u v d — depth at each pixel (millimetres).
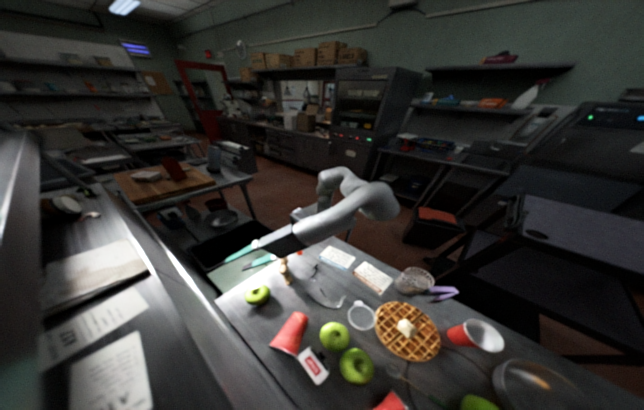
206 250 1161
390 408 349
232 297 576
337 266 691
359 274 664
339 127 2300
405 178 2871
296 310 548
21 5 3154
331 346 425
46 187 808
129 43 4139
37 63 2200
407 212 2416
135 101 3116
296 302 569
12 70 2254
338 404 385
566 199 1431
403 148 2096
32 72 2348
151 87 4782
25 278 161
